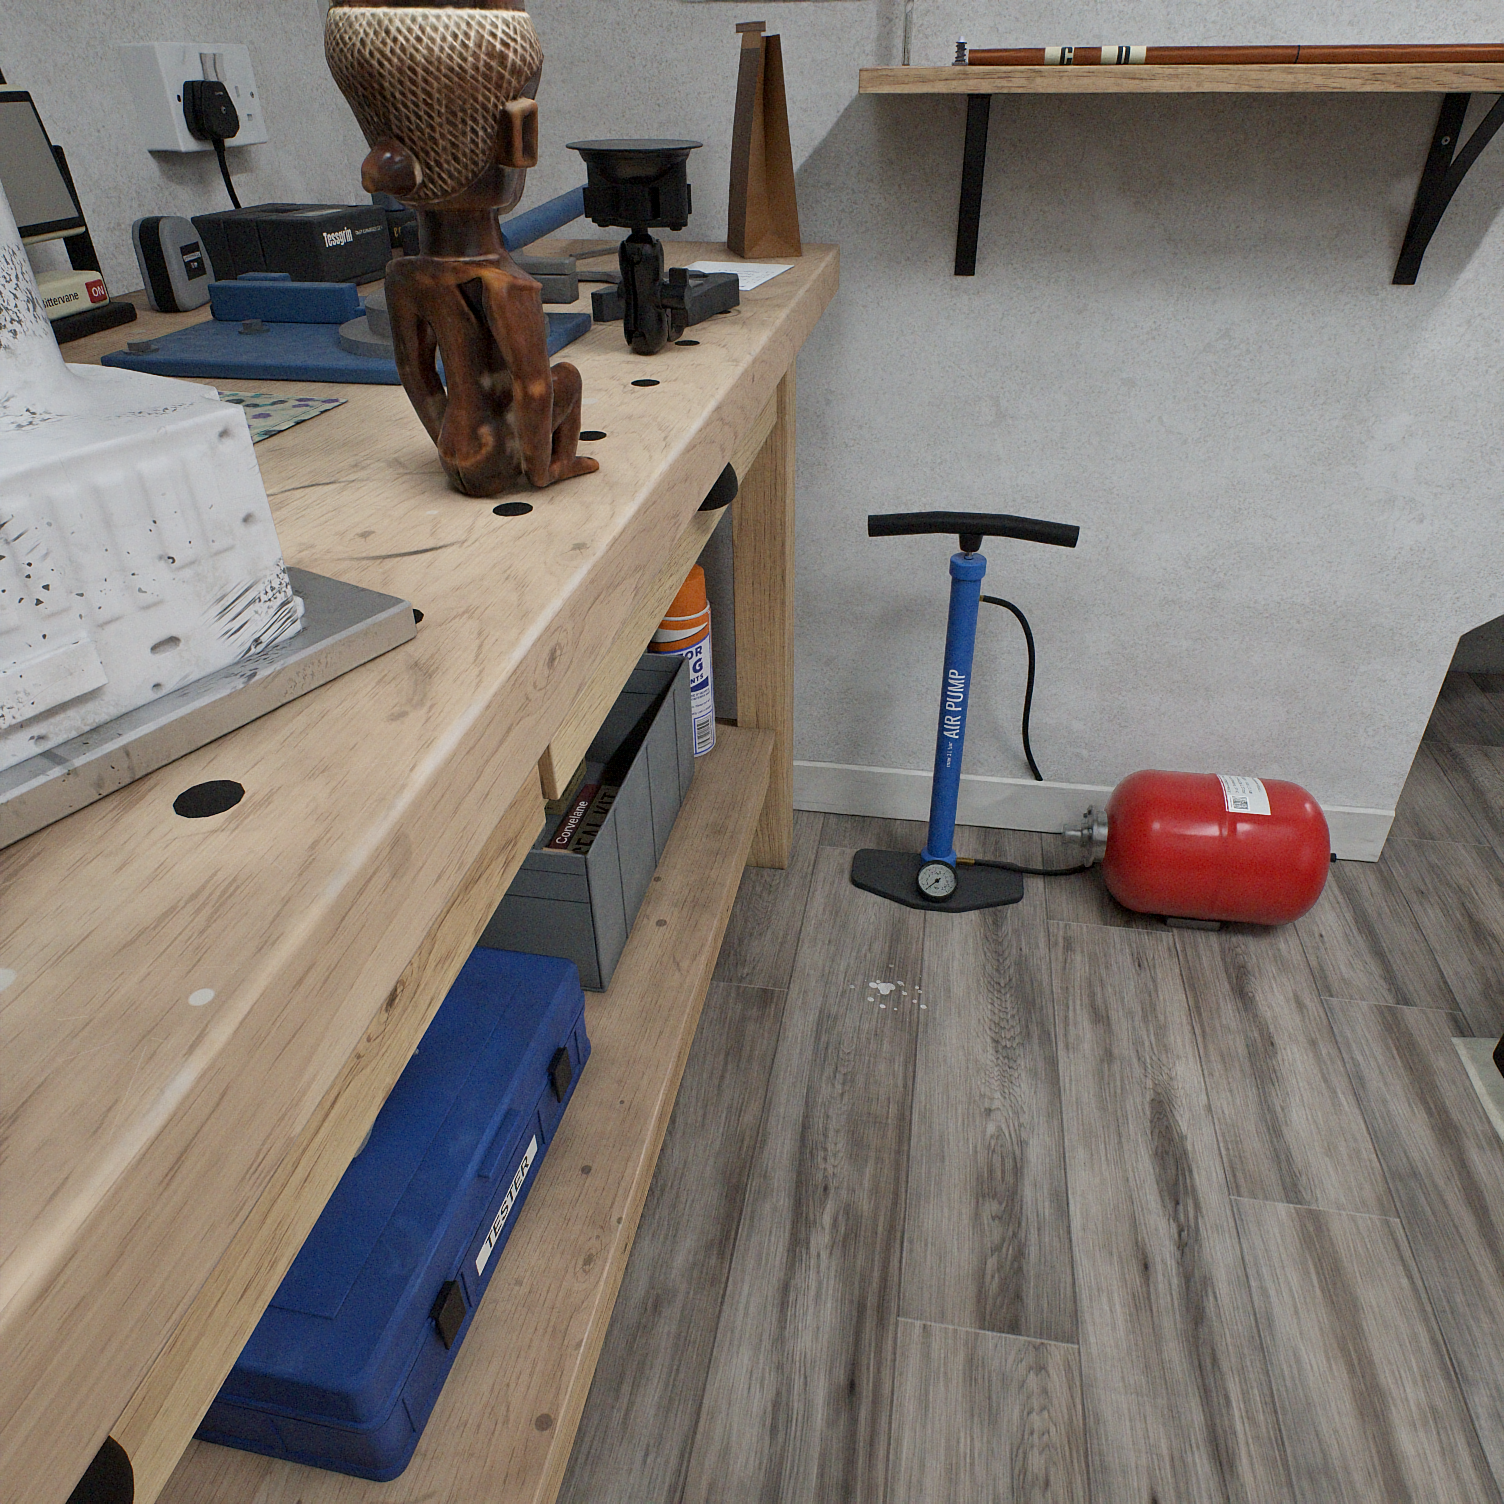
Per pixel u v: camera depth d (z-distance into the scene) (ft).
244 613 1.123
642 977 3.559
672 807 4.210
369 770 1.048
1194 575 4.730
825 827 5.611
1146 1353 3.320
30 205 2.582
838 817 5.684
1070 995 4.593
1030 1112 4.083
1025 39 3.798
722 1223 3.701
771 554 4.427
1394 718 4.935
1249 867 4.565
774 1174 3.862
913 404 4.533
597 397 2.213
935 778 4.939
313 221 3.092
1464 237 3.900
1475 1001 4.549
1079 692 5.124
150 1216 0.708
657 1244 3.636
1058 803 5.436
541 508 1.662
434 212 1.495
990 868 5.255
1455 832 5.542
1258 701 4.999
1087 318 4.247
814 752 5.552
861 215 4.182
